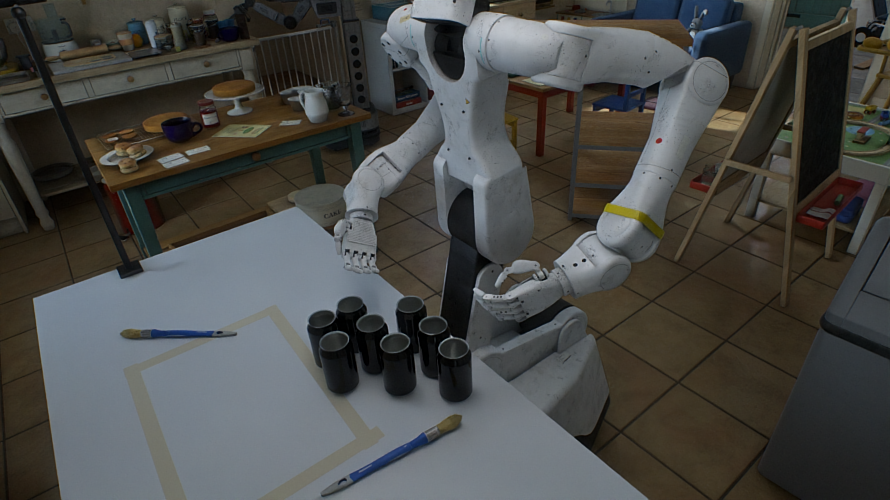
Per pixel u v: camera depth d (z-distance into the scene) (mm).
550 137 4098
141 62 3142
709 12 4659
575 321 1564
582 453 911
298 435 974
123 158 2076
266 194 3499
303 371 1113
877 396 1252
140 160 2064
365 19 4602
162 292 1382
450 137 1176
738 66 4771
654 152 942
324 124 2305
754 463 1655
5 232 3177
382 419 996
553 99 4903
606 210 956
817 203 2246
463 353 1027
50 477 1739
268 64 5467
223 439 974
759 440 1724
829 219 2085
